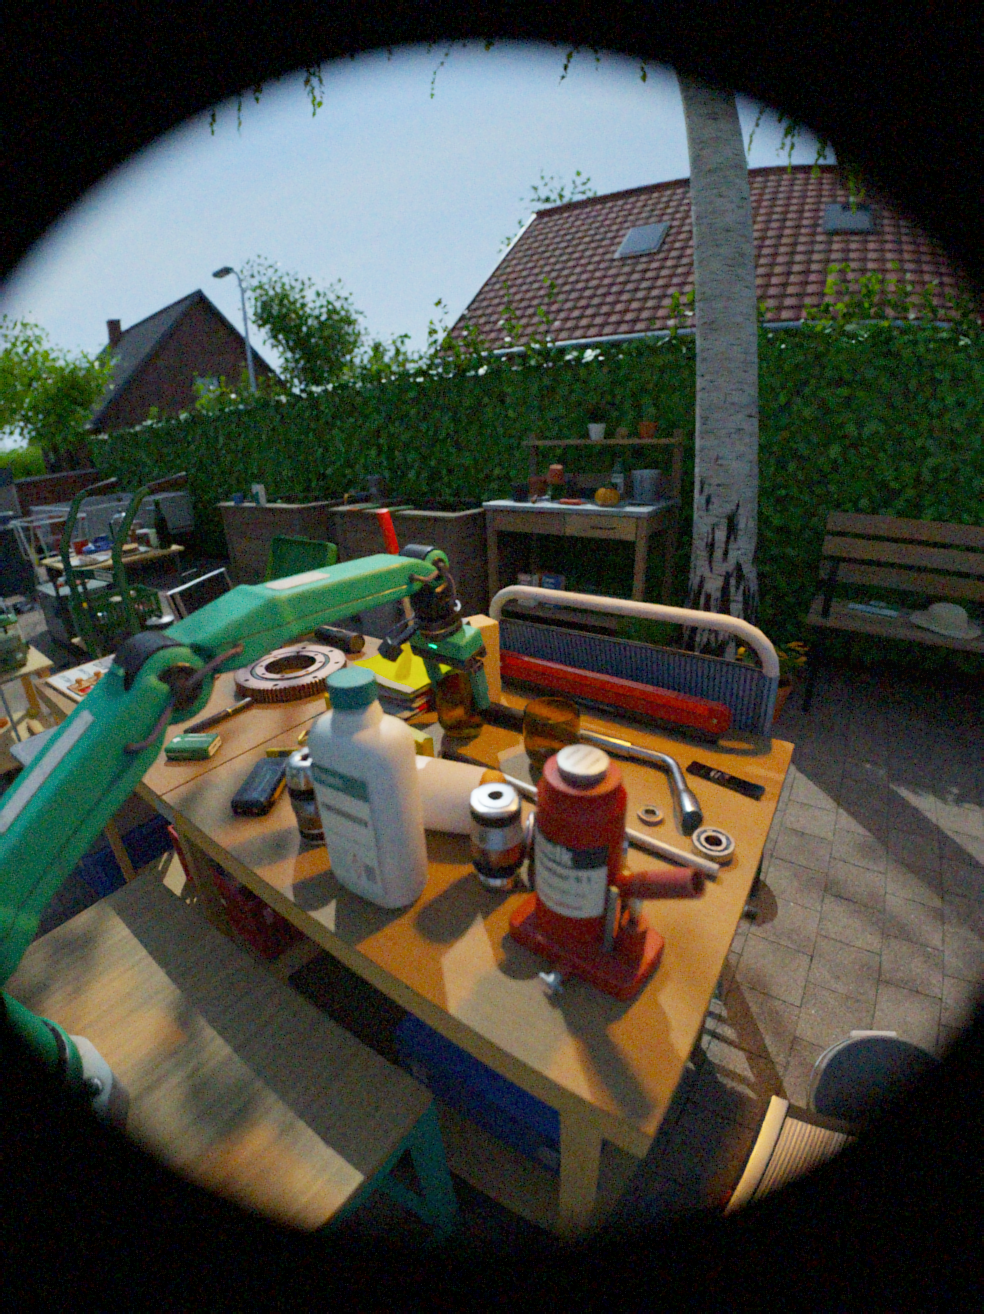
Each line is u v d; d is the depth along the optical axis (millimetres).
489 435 3636
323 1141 446
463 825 587
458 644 709
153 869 1340
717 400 2182
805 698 2337
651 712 817
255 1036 548
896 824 1624
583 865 408
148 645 438
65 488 7372
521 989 437
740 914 496
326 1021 569
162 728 427
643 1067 368
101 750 397
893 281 2711
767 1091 932
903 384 2234
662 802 663
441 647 734
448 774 602
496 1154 740
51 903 1417
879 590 2535
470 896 536
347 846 504
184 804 686
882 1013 1045
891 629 2064
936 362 2092
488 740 815
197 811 672
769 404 2588
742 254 1944
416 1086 501
